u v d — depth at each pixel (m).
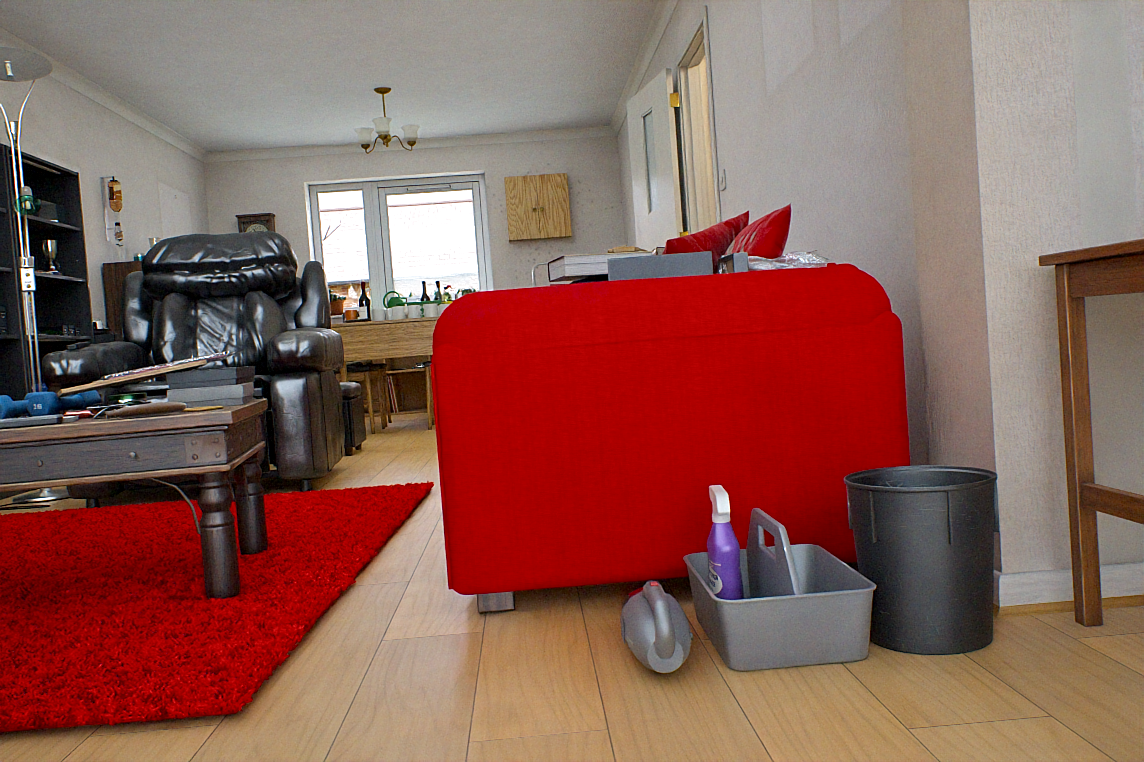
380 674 1.721
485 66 6.853
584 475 1.988
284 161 9.048
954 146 1.867
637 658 1.597
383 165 9.088
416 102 7.706
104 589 2.429
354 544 2.757
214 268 4.680
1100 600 1.695
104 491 3.995
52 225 5.432
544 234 9.075
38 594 2.406
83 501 4.380
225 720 1.556
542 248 9.178
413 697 1.595
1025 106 1.778
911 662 1.586
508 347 1.971
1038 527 1.805
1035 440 1.799
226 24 5.625
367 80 6.985
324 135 8.618
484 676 1.670
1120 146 1.788
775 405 2.001
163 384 4.055
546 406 1.980
